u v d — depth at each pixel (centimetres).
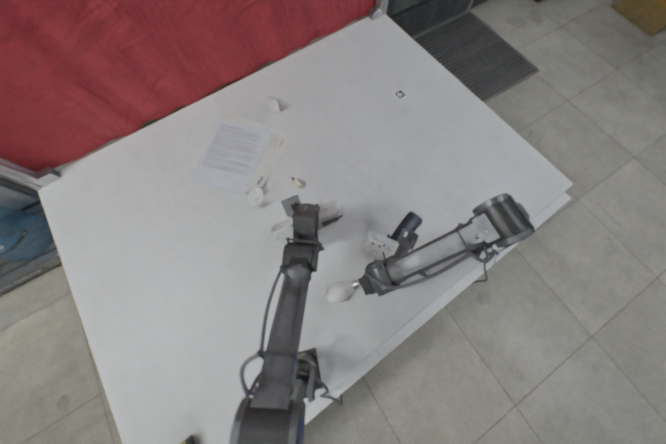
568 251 159.3
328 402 68.9
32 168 88.0
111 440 126.3
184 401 68.5
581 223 165.6
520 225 43.5
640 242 161.5
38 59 67.1
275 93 104.1
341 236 84.1
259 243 83.1
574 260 157.5
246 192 89.2
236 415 32.1
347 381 70.5
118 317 75.4
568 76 207.8
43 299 148.2
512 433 128.1
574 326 144.9
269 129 98.1
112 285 78.5
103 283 78.7
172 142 95.9
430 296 77.9
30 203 155.8
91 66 75.6
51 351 139.2
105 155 93.9
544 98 200.1
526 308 148.0
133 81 84.3
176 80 91.6
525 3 237.8
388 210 87.2
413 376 136.2
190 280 79.1
